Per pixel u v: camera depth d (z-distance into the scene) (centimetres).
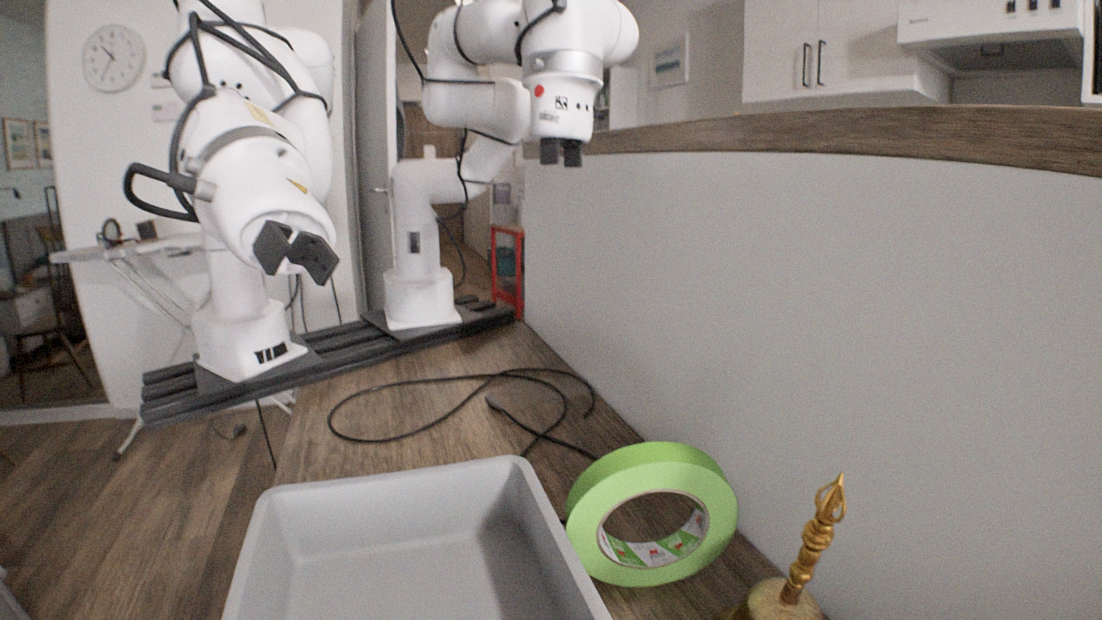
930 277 19.7
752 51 165.6
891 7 106.1
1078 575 11.6
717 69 227.6
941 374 19.3
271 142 22.6
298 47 40.5
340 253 194.0
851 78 126.4
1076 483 12.4
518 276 317.6
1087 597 11.0
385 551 32.3
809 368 28.2
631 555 30.4
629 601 28.9
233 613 18.5
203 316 54.5
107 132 138.3
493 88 56.6
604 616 20.7
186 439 163.5
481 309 88.5
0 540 87.5
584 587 22.6
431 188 71.3
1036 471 14.3
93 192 142.4
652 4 271.6
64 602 77.9
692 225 39.0
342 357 63.0
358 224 270.1
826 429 27.0
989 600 15.6
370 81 211.6
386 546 32.6
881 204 22.0
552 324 75.5
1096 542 11.1
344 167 184.6
